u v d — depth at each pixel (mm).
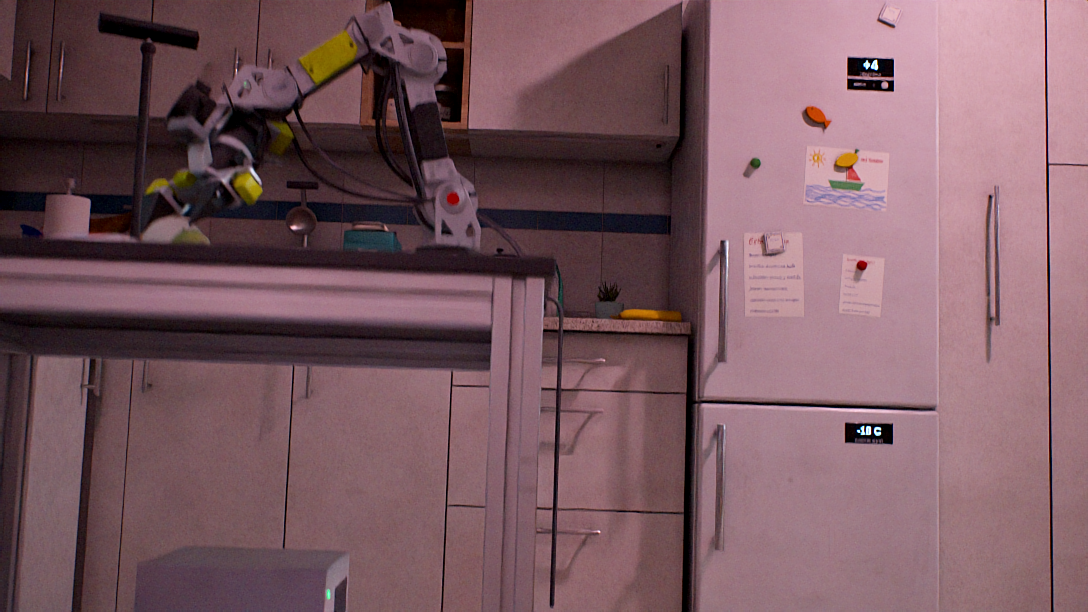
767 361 2886
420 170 1589
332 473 2932
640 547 2930
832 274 2911
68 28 3288
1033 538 2953
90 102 3268
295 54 3294
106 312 1131
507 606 1100
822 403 2886
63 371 2723
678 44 3322
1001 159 3051
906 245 2923
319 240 3575
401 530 2921
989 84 3071
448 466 2960
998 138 3057
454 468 2939
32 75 3272
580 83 3304
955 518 2954
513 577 1102
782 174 2934
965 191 3040
